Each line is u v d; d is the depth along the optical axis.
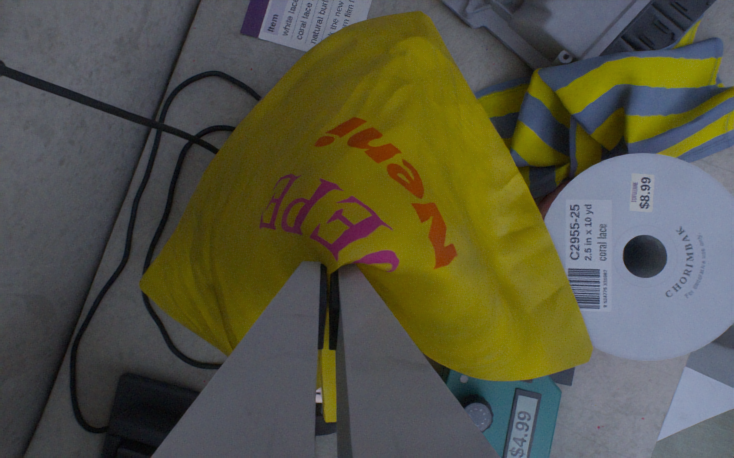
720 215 0.322
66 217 0.389
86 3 0.330
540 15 0.368
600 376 0.387
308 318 0.116
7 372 0.390
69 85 0.342
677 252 0.323
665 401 0.382
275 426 0.076
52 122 0.340
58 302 0.417
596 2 0.359
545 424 0.350
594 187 0.330
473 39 0.407
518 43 0.396
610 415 0.385
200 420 0.076
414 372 0.095
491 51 0.405
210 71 0.424
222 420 0.077
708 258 0.321
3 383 0.390
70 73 0.339
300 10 0.422
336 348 0.134
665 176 0.326
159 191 0.428
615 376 0.386
